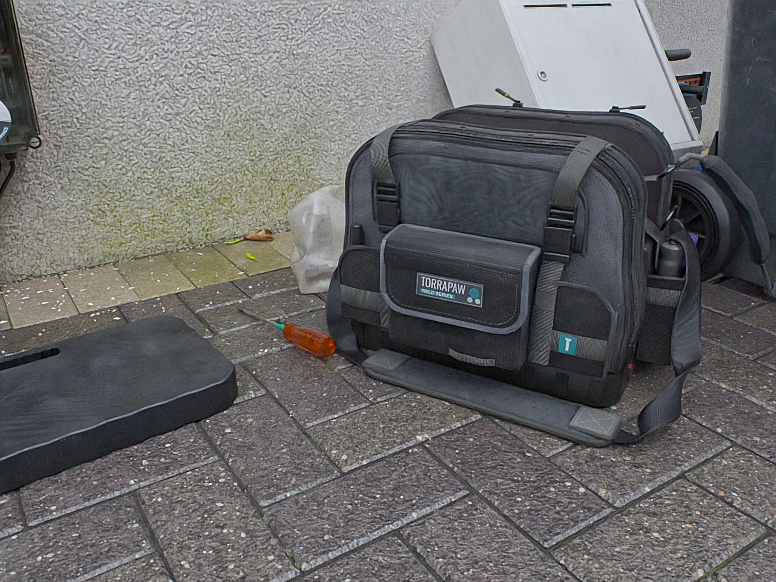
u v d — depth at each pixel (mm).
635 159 901
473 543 646
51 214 1259
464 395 861
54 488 725
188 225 1405
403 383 897
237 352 1000
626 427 817
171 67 1288
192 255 1382
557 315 800
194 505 699
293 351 1003
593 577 608
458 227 847
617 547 640
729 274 1183
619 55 1459
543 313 805
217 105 1359
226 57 1339
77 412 781
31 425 758
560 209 773
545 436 804
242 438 805
